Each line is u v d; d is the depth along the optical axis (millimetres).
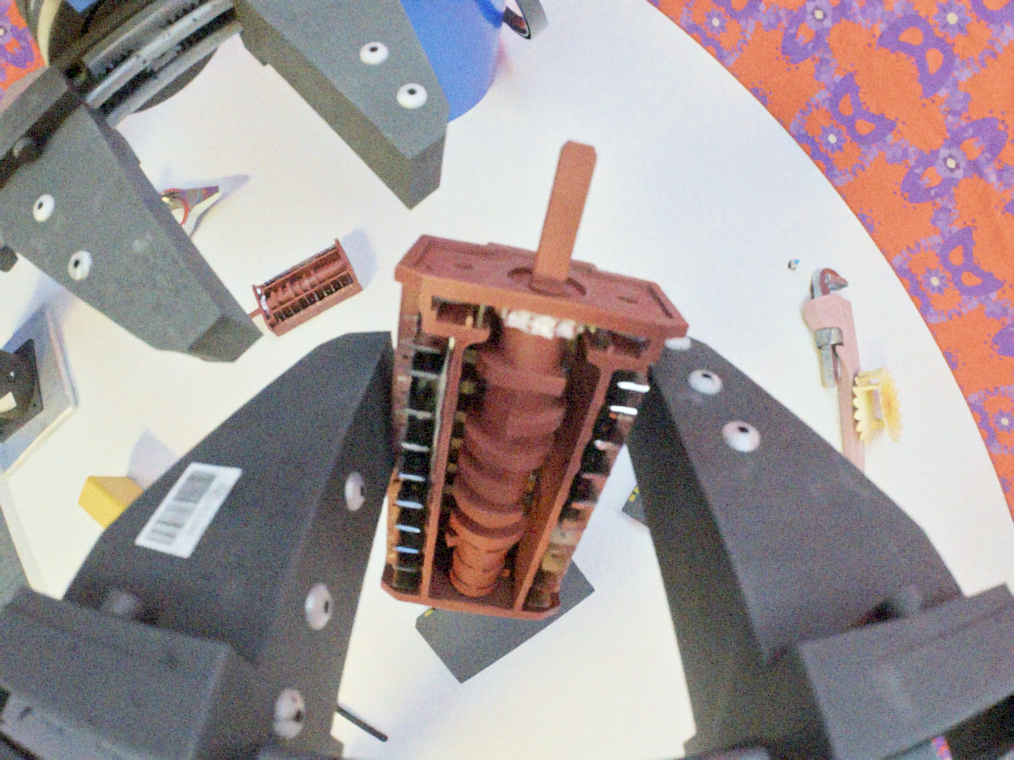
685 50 498
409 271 68
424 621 327
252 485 58
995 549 403
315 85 87
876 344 436
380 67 82
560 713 339
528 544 111
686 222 439
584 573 366
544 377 77
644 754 334
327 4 80
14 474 325
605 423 89
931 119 309
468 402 109
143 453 349
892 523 50
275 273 393
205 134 418
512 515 92
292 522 53
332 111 92
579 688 345
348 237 406
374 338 92
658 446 78
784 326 427
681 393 76
